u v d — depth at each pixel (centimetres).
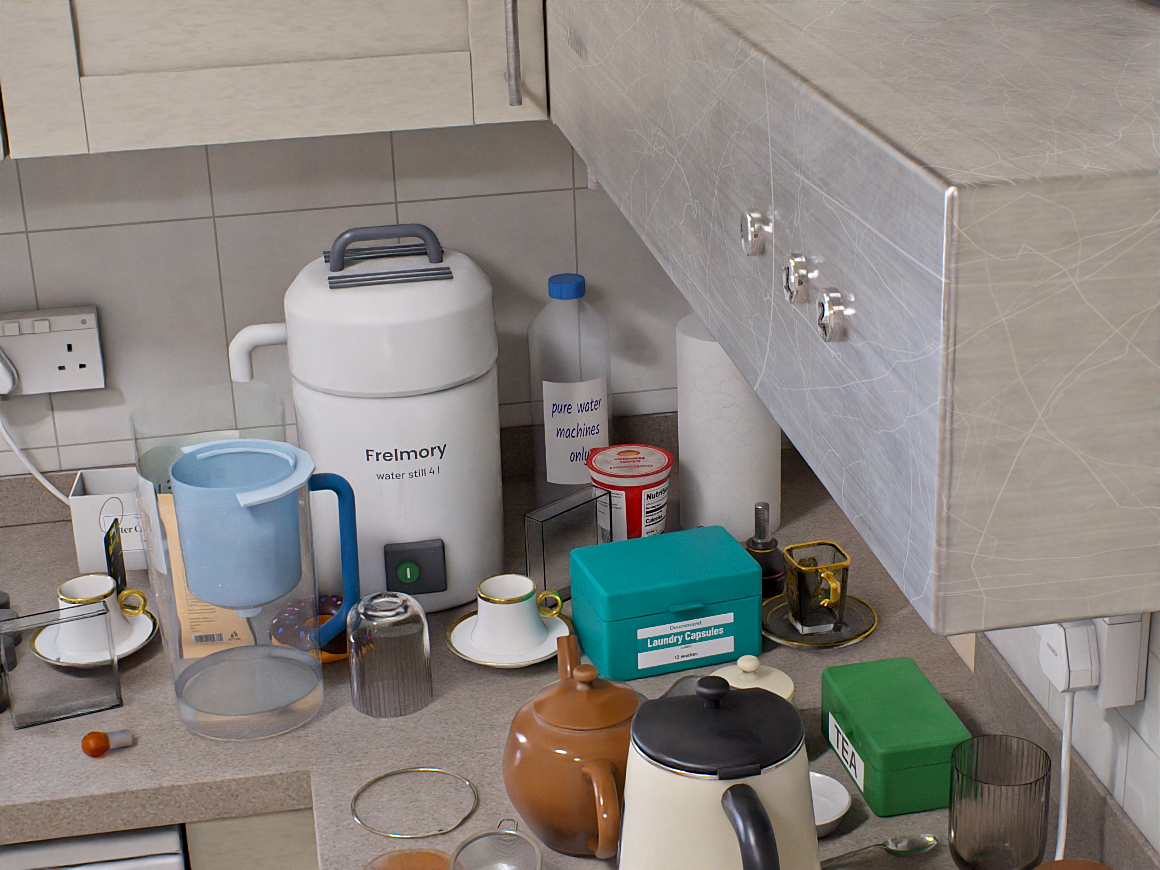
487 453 198.9
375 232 194.3
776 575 199.8
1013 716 172.1
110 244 215.4
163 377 221.8
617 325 228.9
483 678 187.5
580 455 216.7
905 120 50.2
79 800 170.6
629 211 83.2
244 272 219.1
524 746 156.3
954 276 44.9
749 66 60.7
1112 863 153.3
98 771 174.1
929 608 48.3
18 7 174.8
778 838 132.6
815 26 62.8
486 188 220.3
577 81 93.3
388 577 196.5
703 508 213.4
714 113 66.0
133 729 180.8
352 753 175.5
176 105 180.3
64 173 211.7
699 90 67.9
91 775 173.6
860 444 52.8
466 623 193.8
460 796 168.3
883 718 165.1
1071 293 45.5
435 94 184.0
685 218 72.2
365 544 197.0
